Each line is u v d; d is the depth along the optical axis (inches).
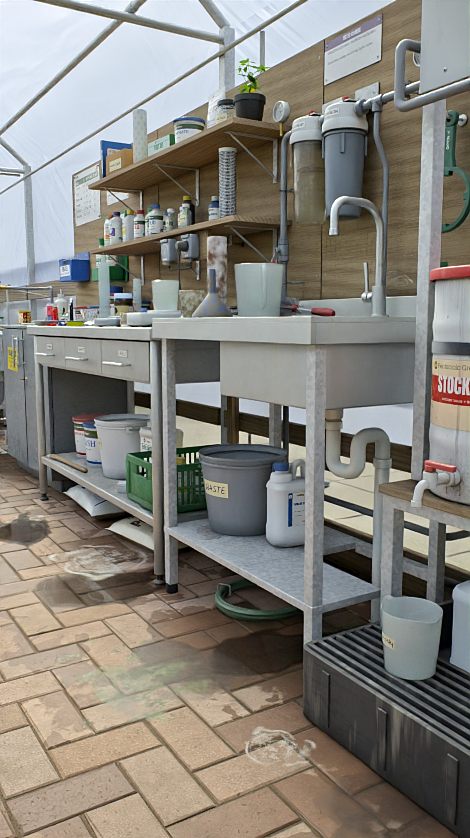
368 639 62.38
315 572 63.32
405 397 68.05
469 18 55.63
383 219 78.87
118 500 102.45
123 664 71.16
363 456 72.53
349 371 63.99
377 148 77.51
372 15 80.92
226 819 48.96
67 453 138.20
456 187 72.55
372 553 76.52
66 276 164.73
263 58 104.38
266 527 81.49
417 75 75.88
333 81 87.42
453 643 61.93
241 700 64.51
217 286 85.69
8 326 159.47
